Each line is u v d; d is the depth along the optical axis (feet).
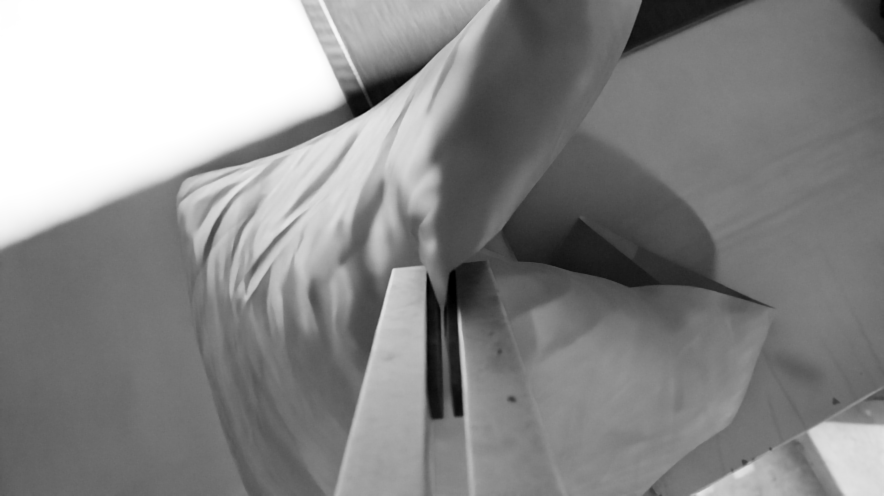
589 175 0.945
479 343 0.281
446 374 0.345
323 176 0.615
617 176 0.944
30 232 0.915
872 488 2.399
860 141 0.964
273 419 0.542
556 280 0.473
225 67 1.002
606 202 0.931
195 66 1.003
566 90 0.361
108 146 0.959
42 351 0.862
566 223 0.921
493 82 0.362
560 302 0.458
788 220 0.923
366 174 0.487
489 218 0.329
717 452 0.823
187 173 0.945
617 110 0.979
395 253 0.408
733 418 0.765
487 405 0.244
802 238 0.915
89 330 0.871
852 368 0.857
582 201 0.932
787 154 0.957
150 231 0.916
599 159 0.953
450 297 0.323
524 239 0.913
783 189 0.939
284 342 0.495
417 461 0.220
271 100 0.983
